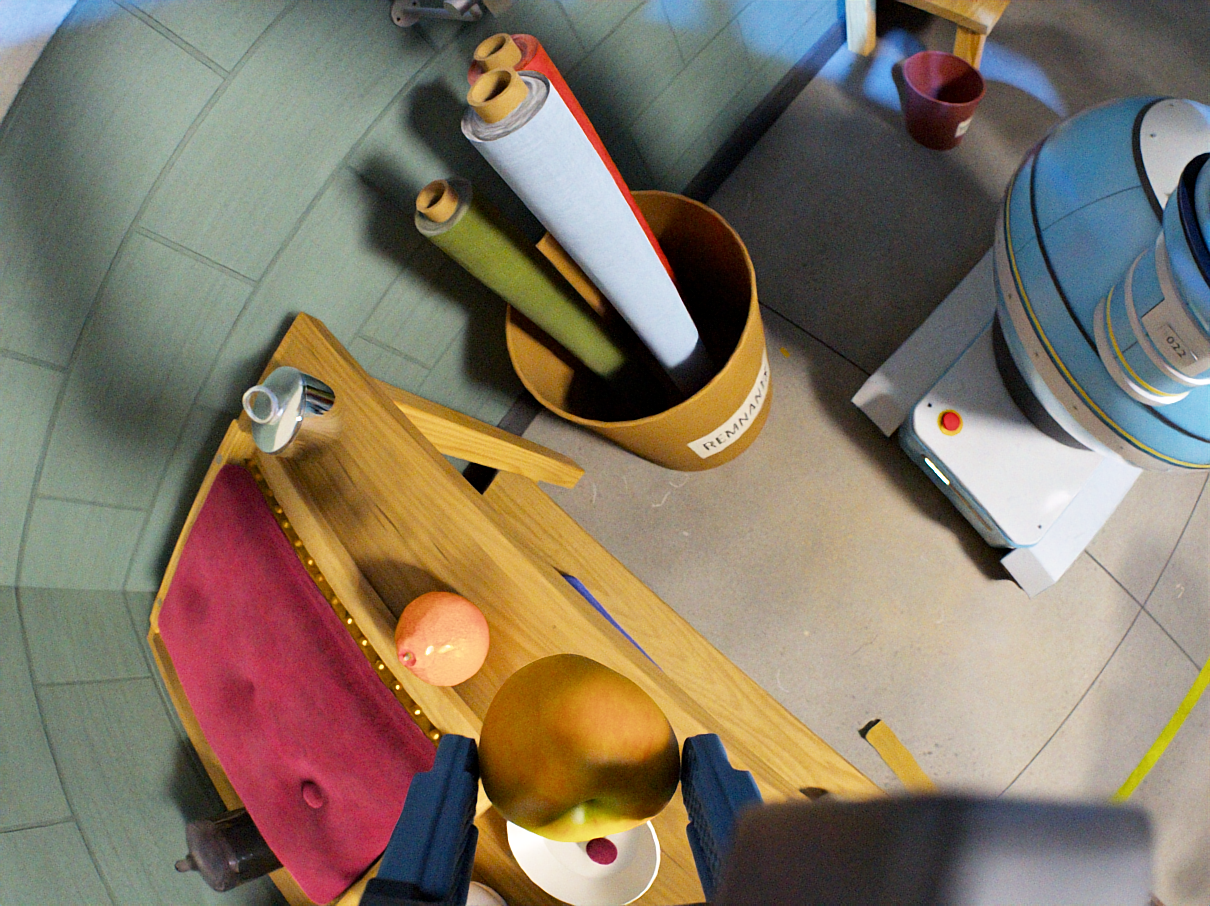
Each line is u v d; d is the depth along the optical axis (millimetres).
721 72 985
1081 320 431
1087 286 409
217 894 411
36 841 277
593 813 153
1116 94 854
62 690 455
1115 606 783
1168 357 302
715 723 362
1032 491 738
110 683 534
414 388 986
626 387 996
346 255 696
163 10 298
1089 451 702
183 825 458
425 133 653
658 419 709
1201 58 693
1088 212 384
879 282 1089
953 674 908
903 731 925
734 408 849
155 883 361
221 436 706
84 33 249
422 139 657
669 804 339
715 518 1151
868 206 1119
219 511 477
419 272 820
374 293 779
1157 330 300
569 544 1027
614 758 141
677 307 646
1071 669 803
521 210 891
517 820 142
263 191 537
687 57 888
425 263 817
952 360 882
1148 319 308
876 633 986
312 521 482
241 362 665
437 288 871
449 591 431
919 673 937
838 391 1093
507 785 140
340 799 366
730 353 1183
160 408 594
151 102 358
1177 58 741
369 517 476
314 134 537
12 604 466
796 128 1216
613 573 986
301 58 454
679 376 832
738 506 1137
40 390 427
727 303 1072
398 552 457
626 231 470
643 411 1173
